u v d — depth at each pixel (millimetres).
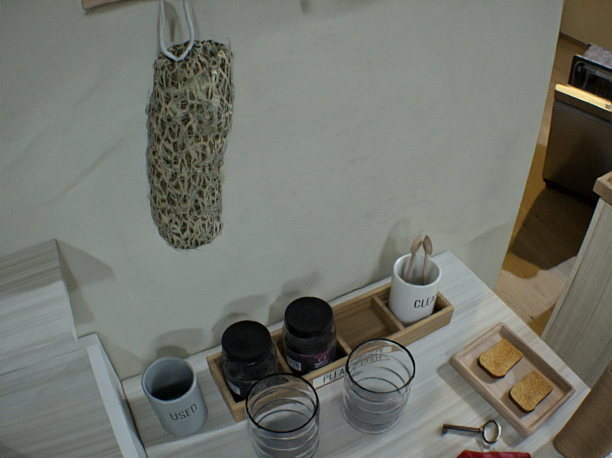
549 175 2409
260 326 588
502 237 918
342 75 541
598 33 4389
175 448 555
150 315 597
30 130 401
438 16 555
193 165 415
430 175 708
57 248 462
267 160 556
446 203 764
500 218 875
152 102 393
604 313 1085
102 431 642
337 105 560
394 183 679
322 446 563
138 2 390
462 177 748
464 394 613
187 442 563
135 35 406
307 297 623
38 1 342
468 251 879
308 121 554
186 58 376
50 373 536
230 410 586
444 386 626
